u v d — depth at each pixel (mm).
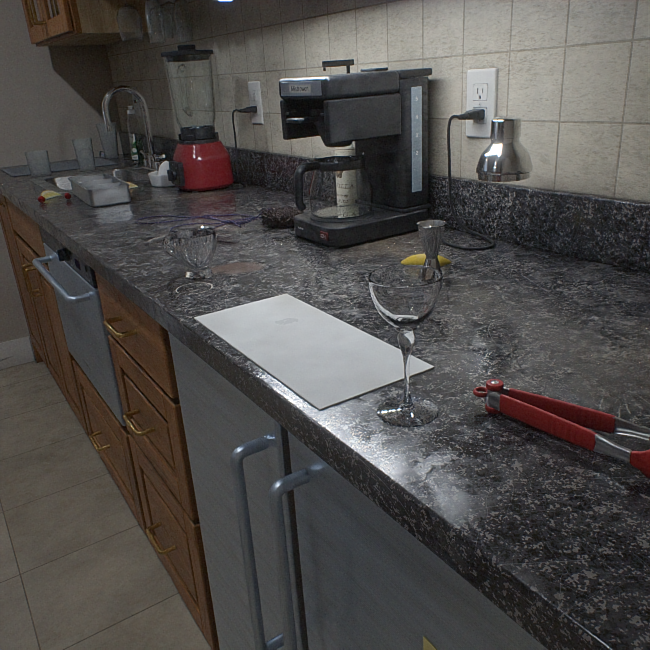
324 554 732
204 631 1354
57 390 2783
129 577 1704
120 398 1534
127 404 1462
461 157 1207
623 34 894
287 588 742
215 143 1864
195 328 850
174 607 1597
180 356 1011
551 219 1055
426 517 477
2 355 3022
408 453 544
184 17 2098
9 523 1952
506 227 1141
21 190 2122
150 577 1698
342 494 653
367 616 676
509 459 527
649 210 911
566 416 561
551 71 1002
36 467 2228
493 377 664
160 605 1606
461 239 1188
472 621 512
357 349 748
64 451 2313
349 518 653
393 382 665
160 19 2272
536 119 1046
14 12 2689
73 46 2838
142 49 2501
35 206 1818
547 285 919
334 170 1176
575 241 1027
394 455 542
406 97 1163
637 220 930
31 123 2832
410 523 499
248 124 1908
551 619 389
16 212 2265
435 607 555
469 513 467
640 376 647
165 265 1152
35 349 3056
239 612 1094
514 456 530
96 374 1693
